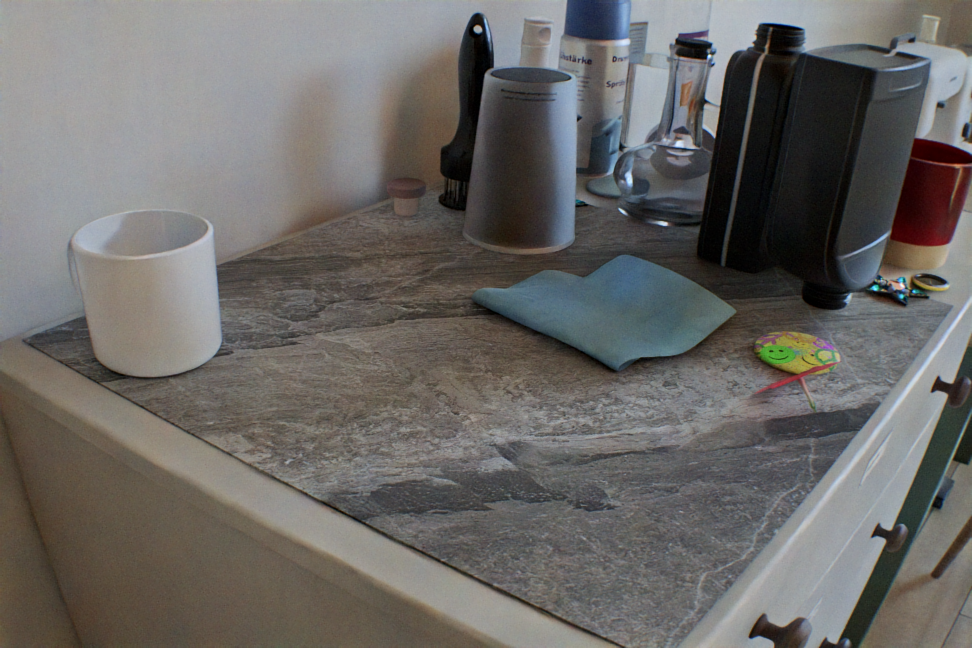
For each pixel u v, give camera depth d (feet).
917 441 3.059
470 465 1.692
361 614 1.538
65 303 2.214
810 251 2.072
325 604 1.593
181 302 1.827
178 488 1.664
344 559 1.463
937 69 4.360
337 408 1.843
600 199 2.977
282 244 2.556
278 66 2.444
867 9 6.139
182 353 1.885
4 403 2.081
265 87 2.439
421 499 1.599
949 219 2.503
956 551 5.381
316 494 1.599
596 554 1.484
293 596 1.648
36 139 1.982
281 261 2.455
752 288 2.408
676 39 2.595
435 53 2.905
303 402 1.857
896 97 1.896
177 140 2.289
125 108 2.133
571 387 1.943
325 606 1.596
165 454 1.691
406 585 1.416
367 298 2.278
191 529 1.768
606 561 1.470
